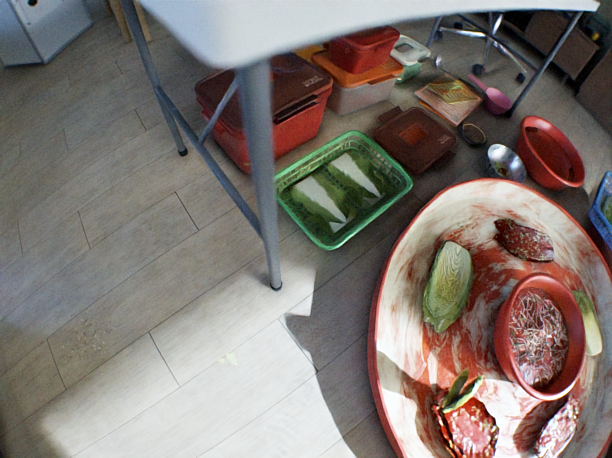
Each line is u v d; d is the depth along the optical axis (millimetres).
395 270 847
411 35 1460
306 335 761
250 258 838
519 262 886
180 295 779
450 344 765
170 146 989
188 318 756
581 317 681
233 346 736
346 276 835
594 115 1420
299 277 825
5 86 1197
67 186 900
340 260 853
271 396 692
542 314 736
